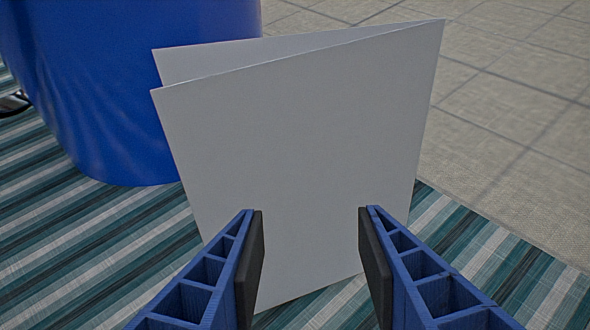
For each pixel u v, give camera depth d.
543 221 0.310
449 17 0.591
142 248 0.315
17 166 0.400
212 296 0.062
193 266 0.072
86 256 0.313
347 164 0.210
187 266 0.072
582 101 0.419
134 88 0.295
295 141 0.187
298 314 0.267
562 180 0.340
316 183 0.210
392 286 0.071
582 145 0.370
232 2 0.304
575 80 0.449
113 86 0.291
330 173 0.210
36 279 0.300
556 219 0.311
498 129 0.395
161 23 0.272
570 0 0.606
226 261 0.073
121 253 0.313
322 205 0.224
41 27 0.259
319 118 0.184
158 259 0.306
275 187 0.201
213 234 0.206
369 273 0.086
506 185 0.340
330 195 0.221
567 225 0.306
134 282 0.293
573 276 0.274
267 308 0.270
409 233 0.082
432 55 0.185
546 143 0.375
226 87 0.157
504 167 0.356
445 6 0.621
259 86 0.162
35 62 0.282
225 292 0.065
